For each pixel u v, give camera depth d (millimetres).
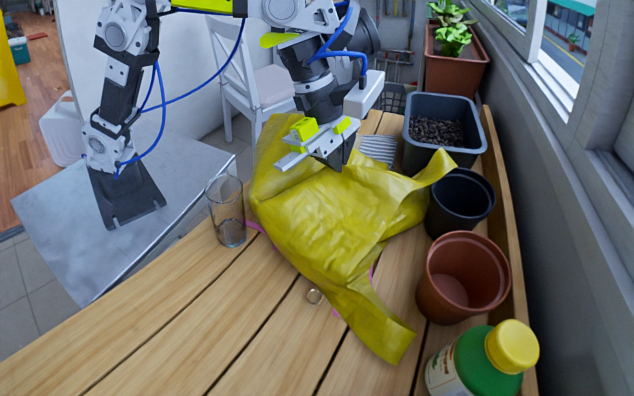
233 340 149
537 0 333
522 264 137
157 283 215
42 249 228
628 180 76
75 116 1204
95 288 196
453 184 291
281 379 104
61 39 966
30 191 338
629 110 101
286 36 342
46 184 370
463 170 288
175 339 143
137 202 373
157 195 397
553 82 274
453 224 220
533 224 157
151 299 190
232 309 189
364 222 250
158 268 239
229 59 451
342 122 314
